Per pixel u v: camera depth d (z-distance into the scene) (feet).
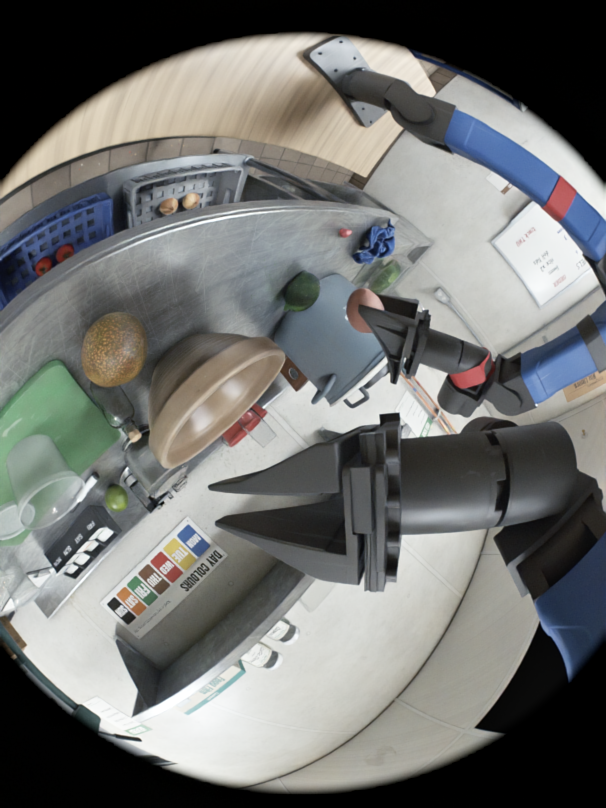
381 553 0.268
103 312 0.541
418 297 5.516
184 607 1.857
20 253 0.529
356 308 0.987
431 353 0.939
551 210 0.195
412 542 3.285
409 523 0.324
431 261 4.589
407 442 0.381
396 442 0.307
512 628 1.621
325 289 1.788
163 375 0.919
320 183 3.102
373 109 0.354
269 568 2.430
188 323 1.018
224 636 1.576
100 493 1.423
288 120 0.367
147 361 0.966
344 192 3.767
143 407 1.237
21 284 0.764
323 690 1.779
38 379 0.405
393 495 0.294
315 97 0.266
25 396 0.374
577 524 0.179
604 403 2.303
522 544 0.263
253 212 0.695
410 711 1.314
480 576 3.329
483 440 0.308
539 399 0.640
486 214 2.768
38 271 0.839
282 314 1.882
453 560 3.483
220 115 0.241
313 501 2.956
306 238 1.116
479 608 2.659
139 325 0.571
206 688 1.000
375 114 0.391
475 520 0.277
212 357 0.856
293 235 1.012
